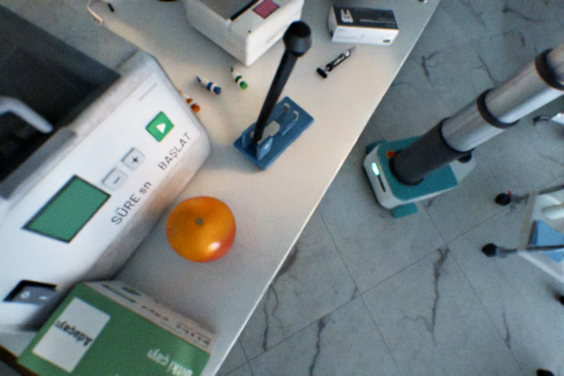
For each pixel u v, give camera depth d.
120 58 0.203
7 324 0.186
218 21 0.344
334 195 1.338
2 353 0.413
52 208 0.184
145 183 0.243
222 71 0.382
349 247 1.267
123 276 0.278
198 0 0.342
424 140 0.984
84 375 0.189
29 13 0.200
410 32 0.488
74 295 0.203
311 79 0.409
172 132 0.250
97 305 0.203
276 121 0.350
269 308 1.115
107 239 0.230
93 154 0.195
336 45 0.441
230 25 0.342
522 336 1.295
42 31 0.198
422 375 1.149
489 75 1.860
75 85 0.241
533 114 1.821
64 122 0.180
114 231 0.233
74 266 0.212
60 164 0.179
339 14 0.422
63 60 0.214
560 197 1.629
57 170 0.179
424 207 1.418
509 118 0.727
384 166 1.186
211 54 0.387
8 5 0.199
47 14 0.203
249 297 0.295
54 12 0.205
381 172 1.200
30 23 0.198
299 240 1.231
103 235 0.225
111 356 0.195
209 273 0.295
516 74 0.675
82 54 0.199
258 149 0.303
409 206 1.249
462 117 0.822
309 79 0.408
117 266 0.265
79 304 0.201
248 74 0.389
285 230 0.327
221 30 0.354
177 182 0.289
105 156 0.203
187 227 0.239
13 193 0.156
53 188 0.181
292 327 1.110
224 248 0.258
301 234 1.242
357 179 1.393
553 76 0.599
